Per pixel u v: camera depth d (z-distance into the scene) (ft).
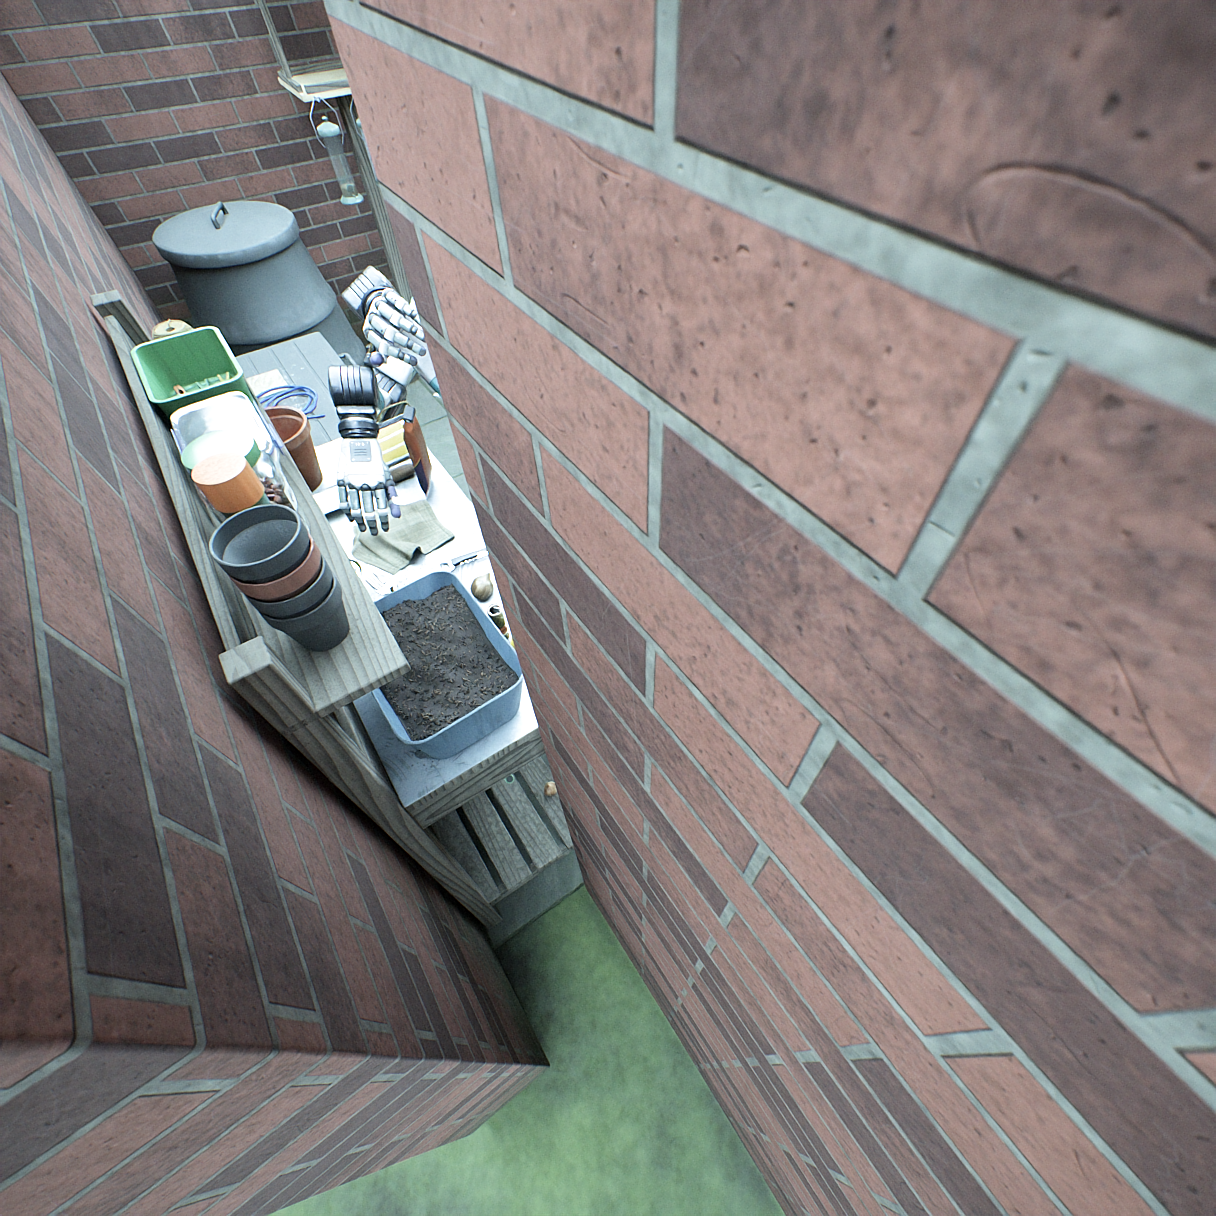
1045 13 0.291
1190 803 0.411
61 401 2.099
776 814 1.010
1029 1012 0.679
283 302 7.809
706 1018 2.952
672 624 0.996
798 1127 2.245
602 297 0.708
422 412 10.017
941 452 0.437
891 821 0.725
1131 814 0.451
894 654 0.581
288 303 7.852
